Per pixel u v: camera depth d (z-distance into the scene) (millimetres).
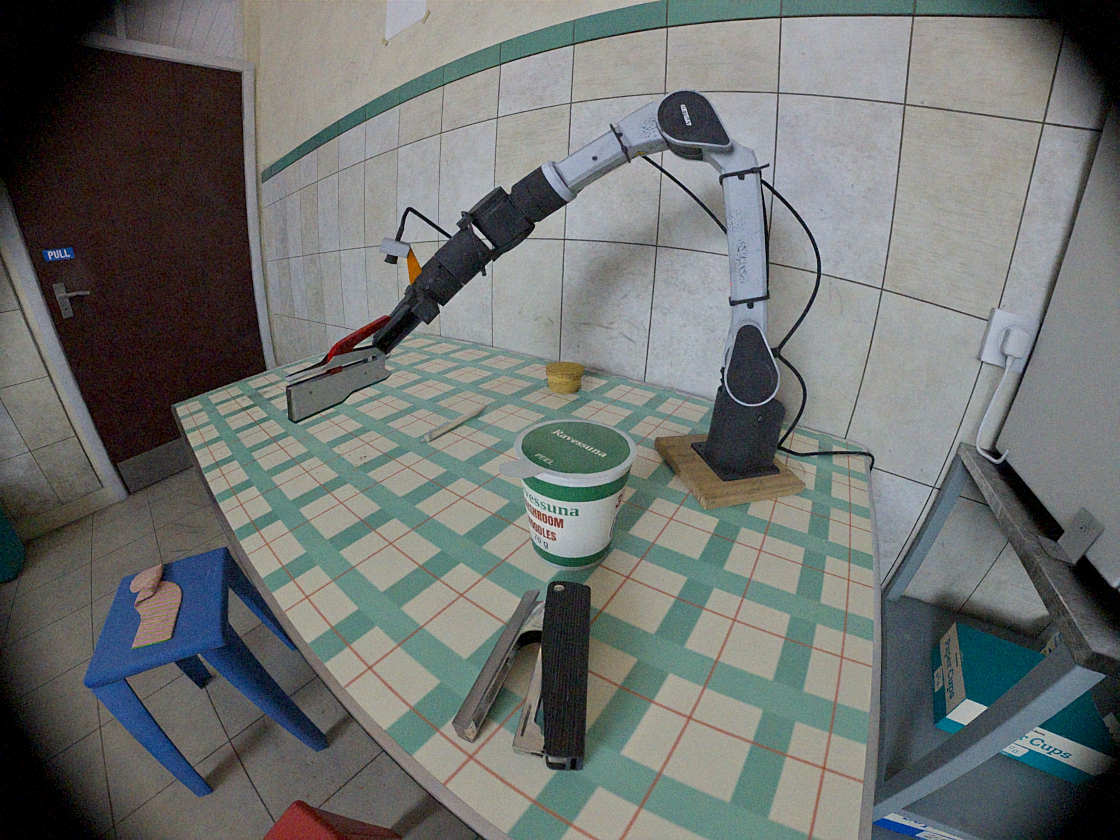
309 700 771
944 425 505
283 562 312
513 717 219
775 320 625
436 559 348
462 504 424
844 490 469
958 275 422
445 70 750
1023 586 468
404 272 1084
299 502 396
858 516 417
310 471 454
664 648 274
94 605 799
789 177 517
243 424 557
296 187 1316
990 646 395
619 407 675
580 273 793
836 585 321
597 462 308
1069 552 234
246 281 1661
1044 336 340
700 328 705
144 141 993
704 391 744
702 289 675
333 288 1351
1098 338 244
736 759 189
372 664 240
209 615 512
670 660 264
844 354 576
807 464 529
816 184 498
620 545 380
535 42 618
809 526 404
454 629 281
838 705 213
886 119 394
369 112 937
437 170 886
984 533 500
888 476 590
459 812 158
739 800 165
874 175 441
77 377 1045
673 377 769
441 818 584
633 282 741
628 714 225
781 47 424
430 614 291
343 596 292
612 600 319
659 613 306
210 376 1629
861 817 142
